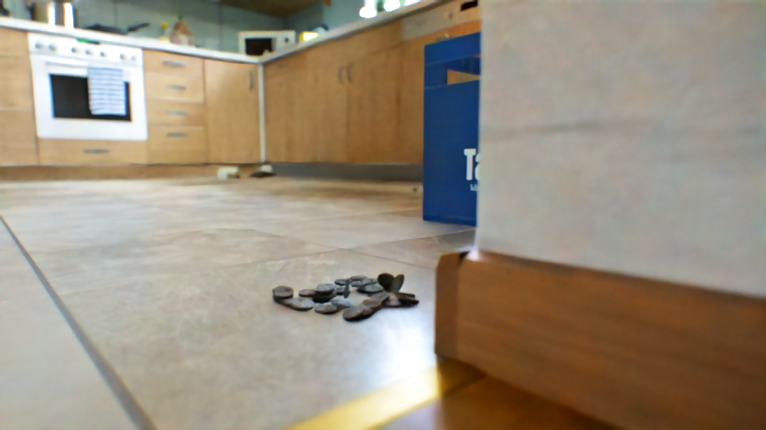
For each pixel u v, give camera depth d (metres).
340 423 0.189
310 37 3.113
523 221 0.230
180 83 3.172
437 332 0.259
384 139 2.583
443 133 0.808
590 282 0.195
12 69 2.576
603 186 0.199
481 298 0.233
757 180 0.160
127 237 0.674
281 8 4.048
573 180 0.209
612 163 0.196
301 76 3.146
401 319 0.318
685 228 0.178
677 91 0.176
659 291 0.177
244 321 0.314
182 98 3.190
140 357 0.256
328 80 2.923
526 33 0.220
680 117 0.176
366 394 0.215
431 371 0.236
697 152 0.173
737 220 0.165
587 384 0.195
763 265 0.161
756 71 0.158
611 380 0.188
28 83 2.627
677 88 0.176
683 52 0.173
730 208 0.166
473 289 0.237
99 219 0.892
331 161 2.969
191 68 3.211
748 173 0.162
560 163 0.213
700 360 0.164
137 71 2.989
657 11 0.178
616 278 0.192
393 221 0.847
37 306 0.348
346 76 2.786
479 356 0.237
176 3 3.661
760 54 0.157
